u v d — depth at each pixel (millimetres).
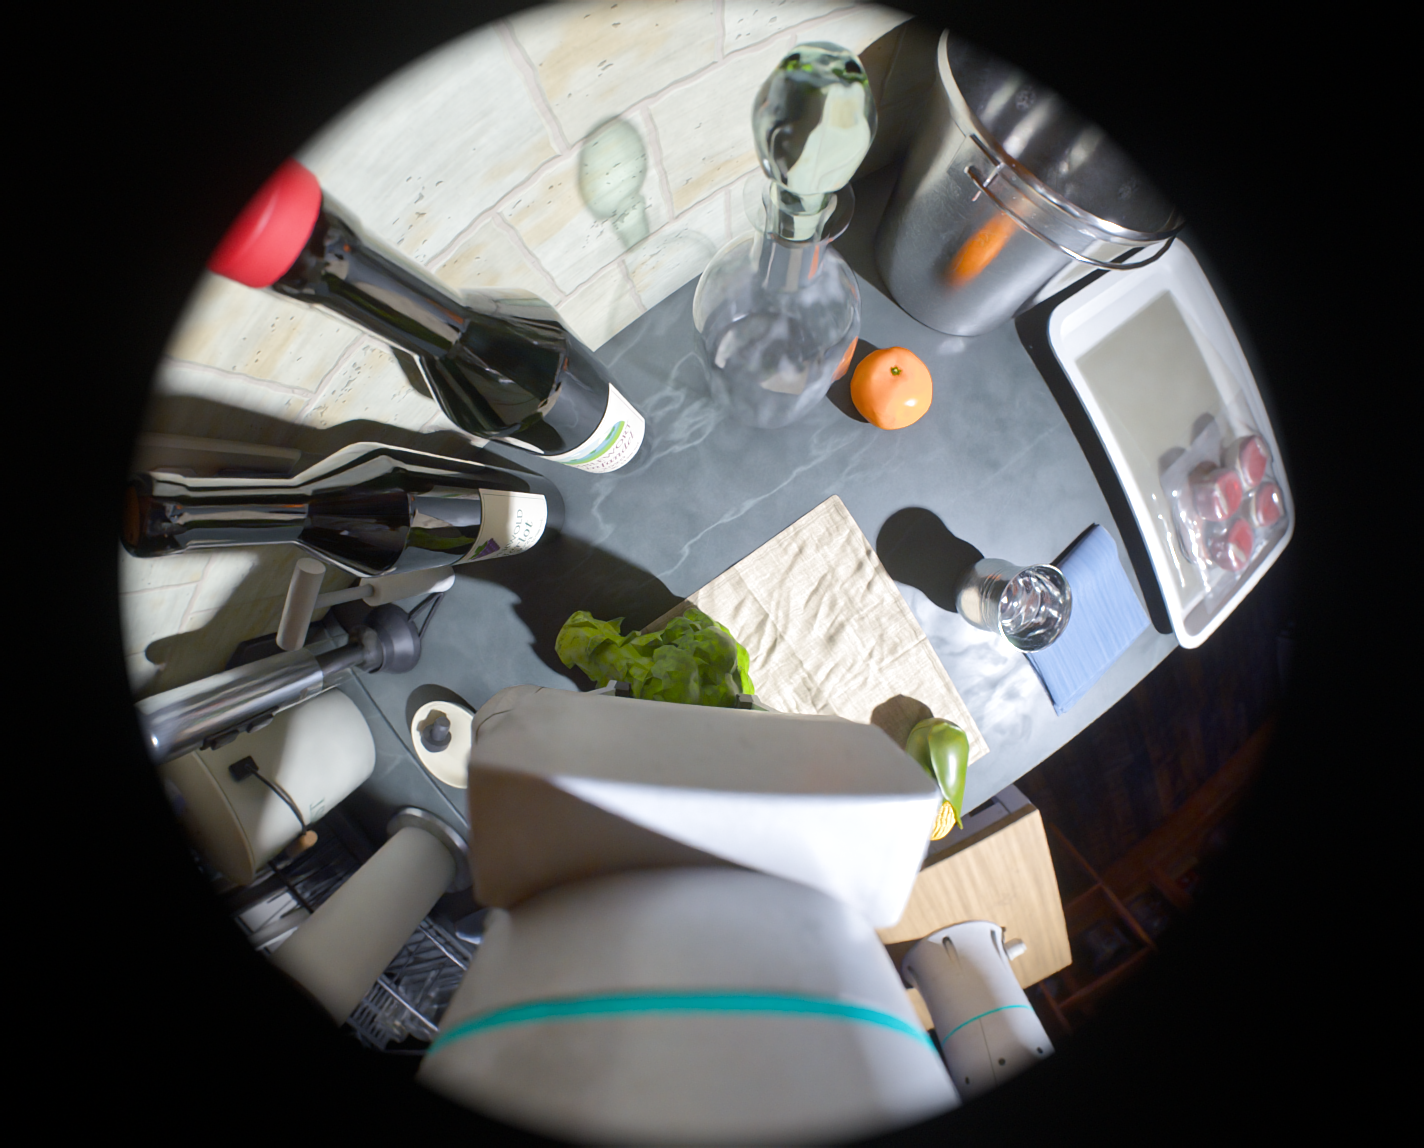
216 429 143
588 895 59
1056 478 331
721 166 219
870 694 370
